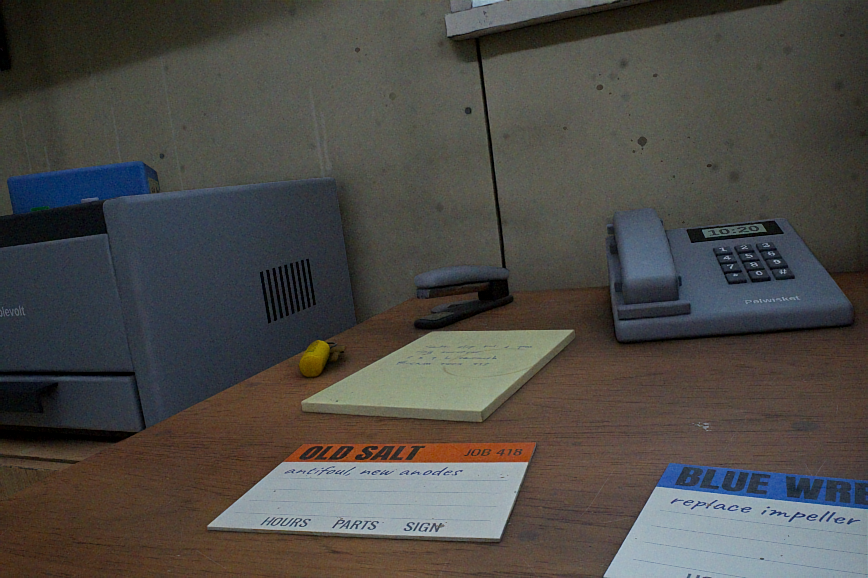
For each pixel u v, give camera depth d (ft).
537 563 0.897
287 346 2.684
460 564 0.920
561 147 2.792
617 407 1.426
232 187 2.455
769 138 2.489
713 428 1.251
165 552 1.051
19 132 4.005
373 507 1.105
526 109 2.818
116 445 1.595
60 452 2.202
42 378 2.267
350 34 3.062
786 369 1.510
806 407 1.283
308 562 0.974
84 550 1.086
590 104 2.716
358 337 2.449
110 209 2.004
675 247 2.263
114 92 3.658
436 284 2.424
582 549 0.916
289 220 2.748
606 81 2.676
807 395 1.342
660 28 2.564
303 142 3.257
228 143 3.426
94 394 2.171
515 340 2.000
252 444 1.491
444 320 2.440
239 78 3.331
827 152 2.423
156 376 2.070
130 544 1.090
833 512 0.899
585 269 2.846
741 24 2.454
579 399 1.507
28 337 2.260
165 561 1.023
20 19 3.841
